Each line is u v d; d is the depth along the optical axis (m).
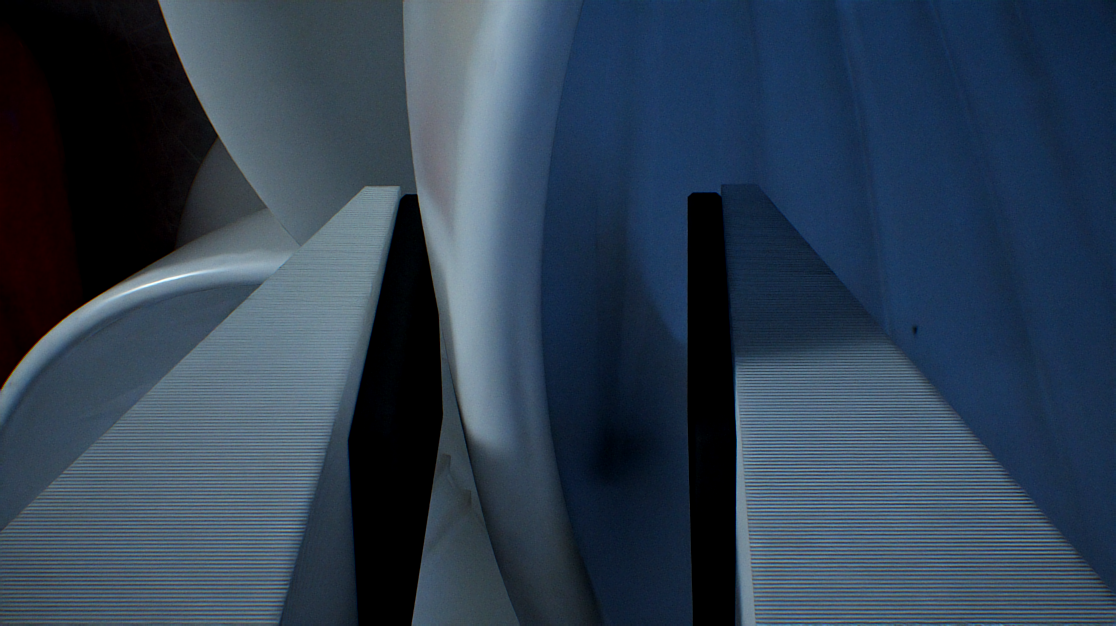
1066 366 0.194
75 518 0.120
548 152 0.128
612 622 0.145
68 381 0.403
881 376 0.134
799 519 0.119
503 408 0.133
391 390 0.140
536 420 0.134
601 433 0.161
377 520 0.137
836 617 0.110
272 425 0.130
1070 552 0.115
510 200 0.128
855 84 0.200
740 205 0.160
